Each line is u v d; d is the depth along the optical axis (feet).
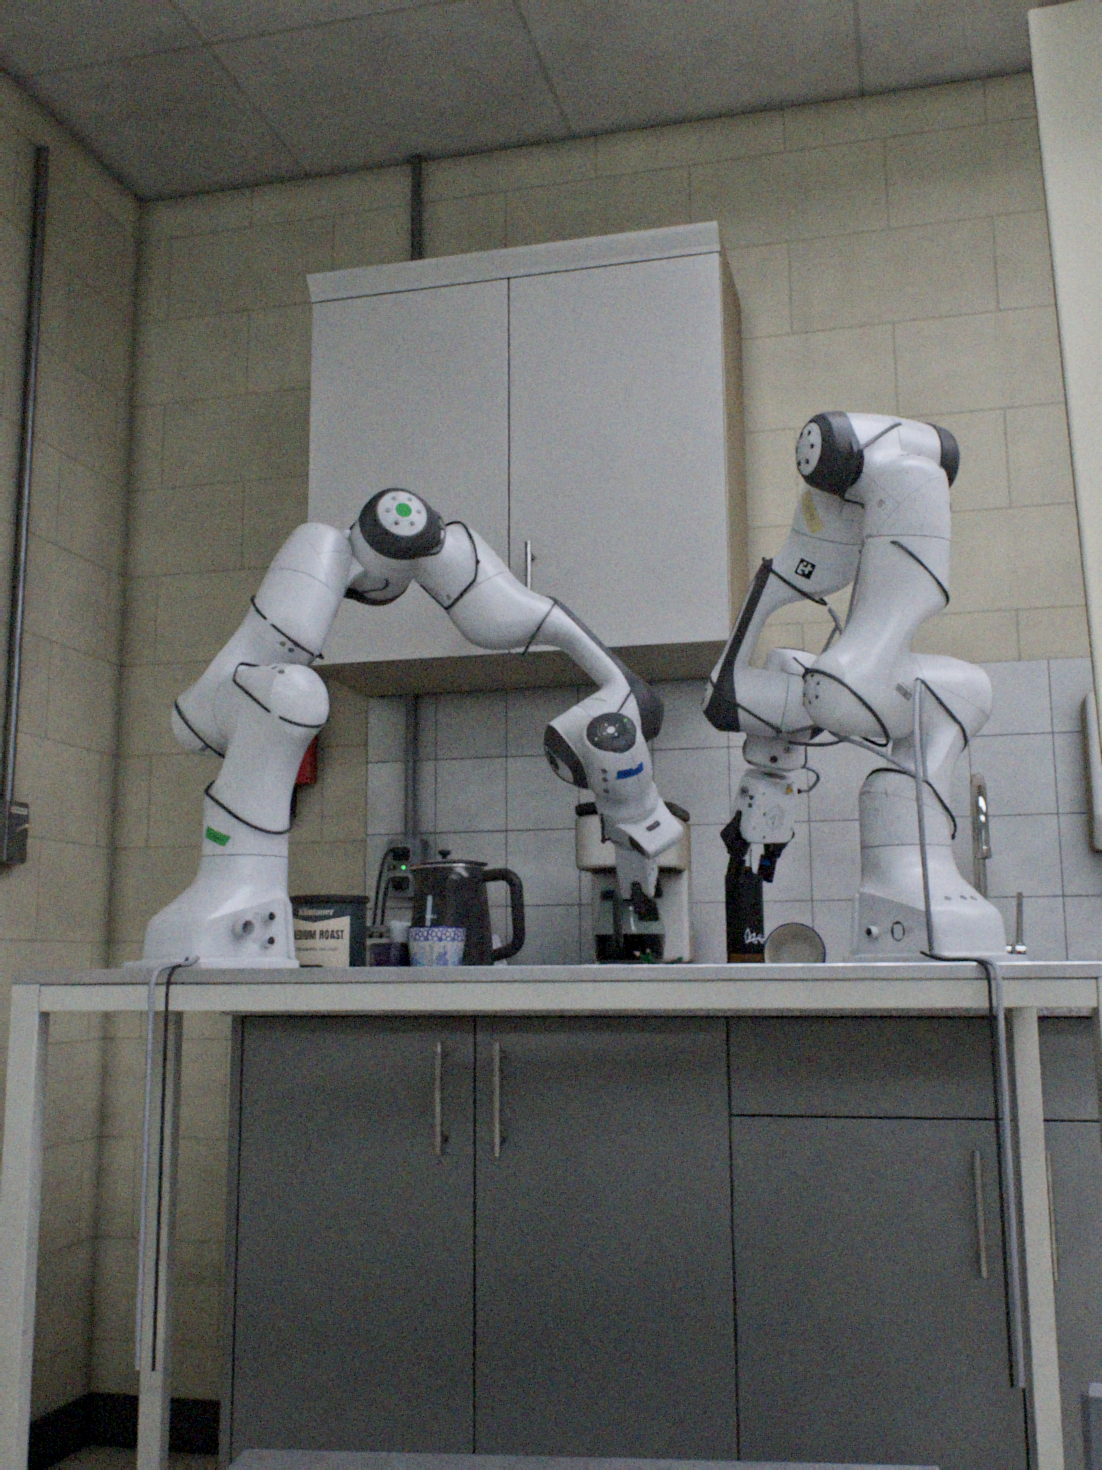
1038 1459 6.038
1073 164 0.712
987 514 9.039
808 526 6.466
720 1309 6.855
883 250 9.477
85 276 10.152
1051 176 0.712
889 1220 6.735
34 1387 8.984
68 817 9.636
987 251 9.306
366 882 9.645
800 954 7.610
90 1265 9.639
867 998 5.029
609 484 8.526
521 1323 7.072
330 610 6.412
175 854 10.036
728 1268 6.876
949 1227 6.666
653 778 9.280
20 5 8.717
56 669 9.581
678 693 9.328
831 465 6.004
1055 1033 6.687
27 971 5.331
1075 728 8.695
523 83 9.523
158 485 10.540
